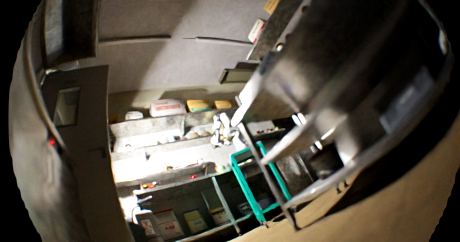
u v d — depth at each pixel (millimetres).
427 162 360
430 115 718
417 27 534
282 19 1680
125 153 2429
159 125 2993
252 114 1322
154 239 1290
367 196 713
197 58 3600
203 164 2822
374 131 1099
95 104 1301
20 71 160
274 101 1305
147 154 2757
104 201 917
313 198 2040
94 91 1362
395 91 575
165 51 3081
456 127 179
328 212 976
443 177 164
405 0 291
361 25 923
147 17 2322
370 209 532
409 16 386
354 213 636
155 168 2541
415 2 292
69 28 1112
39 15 417
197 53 3489
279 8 1537
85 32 1305
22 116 208
